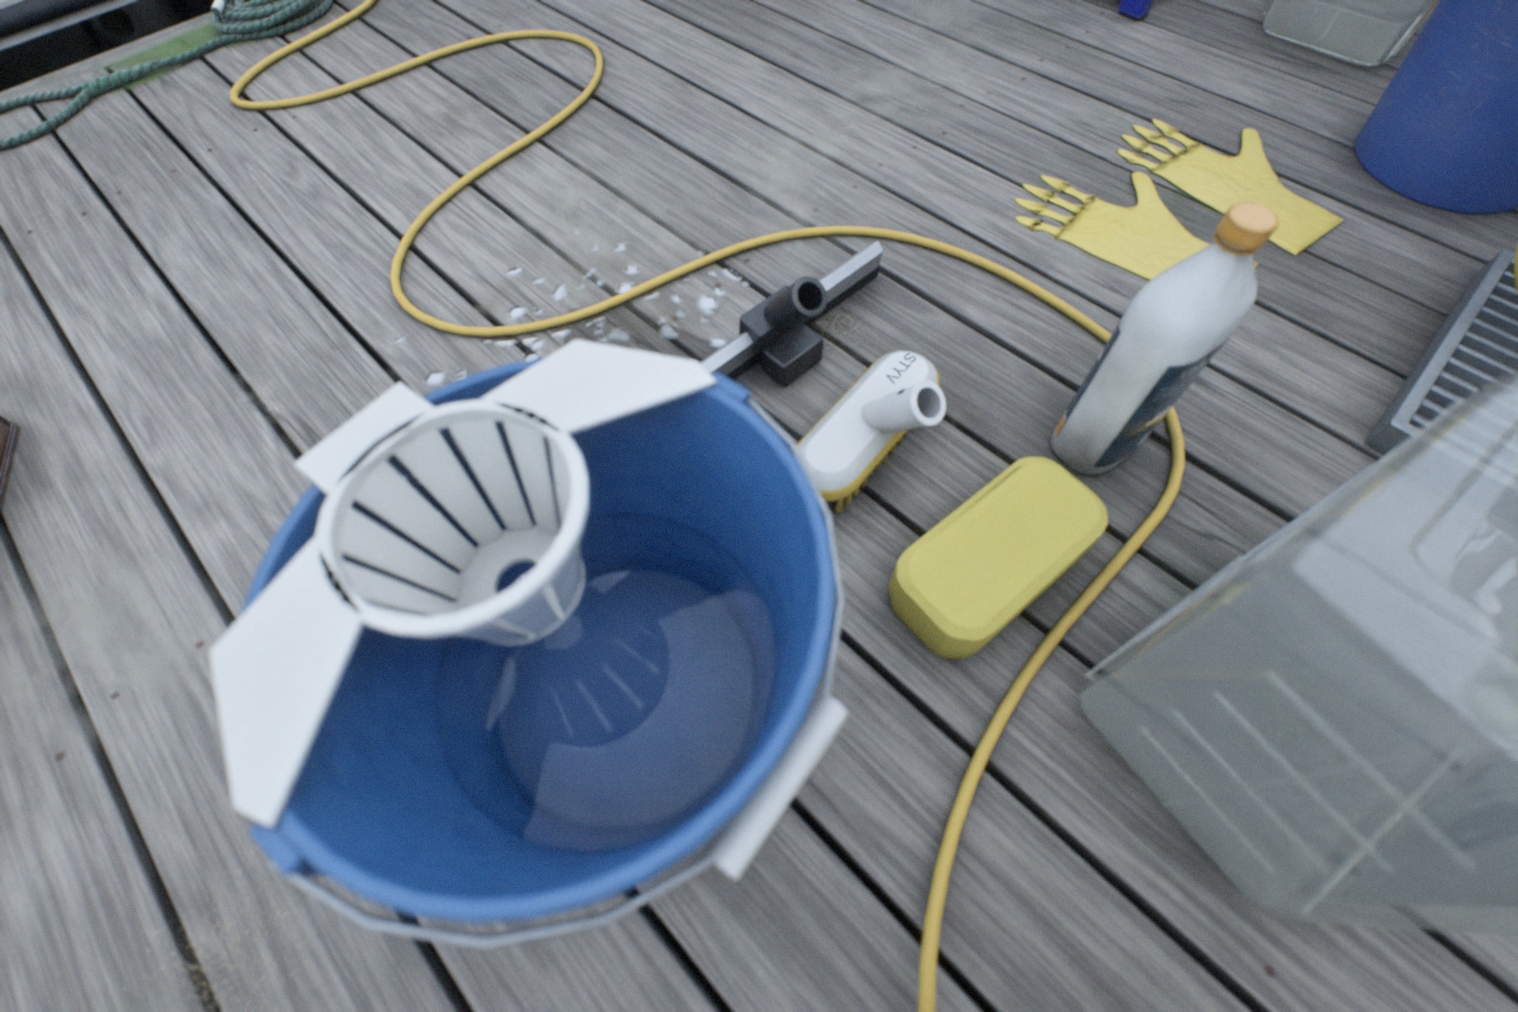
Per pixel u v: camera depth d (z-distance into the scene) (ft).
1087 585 1.894
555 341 2.433
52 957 1.504
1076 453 2.021
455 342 2.449
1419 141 2.569
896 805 1.618
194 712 1.780
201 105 3.344
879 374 2.052
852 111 3.133
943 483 2.081
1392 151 2.671
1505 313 2.252
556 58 3.462
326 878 1.571
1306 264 2.525
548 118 3.186
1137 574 1.907
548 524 1.399
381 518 1.258
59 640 1.896
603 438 1.424
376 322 2.515
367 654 1.242
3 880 1.587
